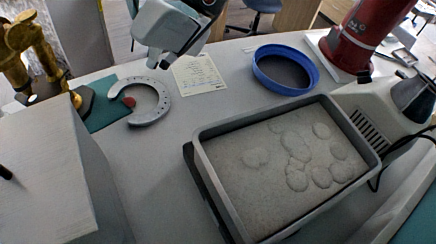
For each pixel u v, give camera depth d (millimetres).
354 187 288
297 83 562
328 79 609
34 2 814
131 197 338
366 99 390
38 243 135
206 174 289
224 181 283
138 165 370
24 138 178
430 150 526
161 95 452
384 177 459
